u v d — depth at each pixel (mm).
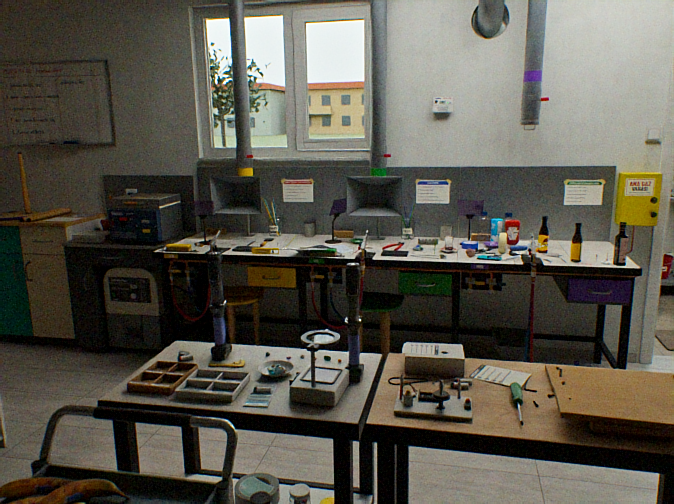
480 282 3165
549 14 3384
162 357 1910
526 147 3568
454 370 1678
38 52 4130
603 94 3415
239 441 2863
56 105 4177
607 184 3502
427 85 3613
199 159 4023
